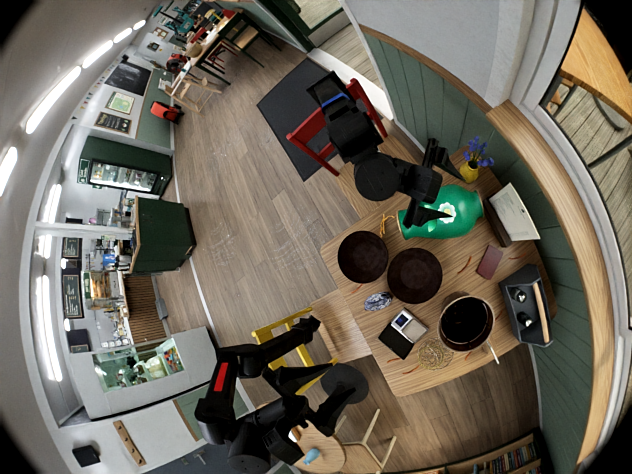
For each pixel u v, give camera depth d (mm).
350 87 646
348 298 735
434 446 939
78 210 2861
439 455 881
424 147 1151
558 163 222
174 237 2382
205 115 2928
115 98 2533
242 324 2113
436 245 586
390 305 653
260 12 1361
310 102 1771
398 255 611
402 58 538
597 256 147
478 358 464
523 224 320
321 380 1557
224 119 2558
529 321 333
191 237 2664
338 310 1063
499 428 669
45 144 901
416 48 420
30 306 600
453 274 550
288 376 277
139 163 2803
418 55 439
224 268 2299
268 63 2188
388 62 658
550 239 340
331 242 783
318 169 1692
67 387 1007
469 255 525
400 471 1010
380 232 683
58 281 1975
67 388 989
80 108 1704
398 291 617
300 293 1731
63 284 2065
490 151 477
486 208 467
